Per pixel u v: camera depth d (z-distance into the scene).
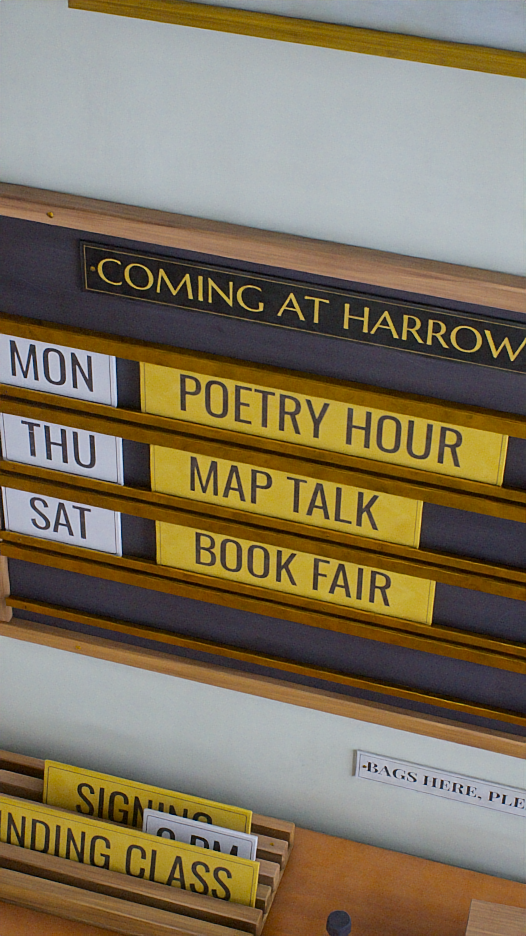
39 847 2.604
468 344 2.088
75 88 2.055
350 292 2.091
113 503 2.384
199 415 2.260
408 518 2.264
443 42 1.878
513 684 2.399
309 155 2.020
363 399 2.162
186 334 2.201
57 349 2.261
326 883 2.617
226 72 1.987
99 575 2.474
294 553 2.355
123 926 2.534
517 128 1.928
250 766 2.675
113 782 2.623
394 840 2.683
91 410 2.296
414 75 1.925
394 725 2.493
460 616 2.352
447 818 2.621
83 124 2.081
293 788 2.678
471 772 2.548
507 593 2.282
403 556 2.309
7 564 2.538
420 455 2.198
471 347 2.089
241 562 2.392
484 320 2.061
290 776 2.663
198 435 2.286
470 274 2.035
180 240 2.105
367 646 2.434
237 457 2.274
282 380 2.180
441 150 1.969
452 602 2.342
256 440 2.248
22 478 2.407
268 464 2.266
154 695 2.641
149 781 2.764
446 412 2.139
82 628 2.574
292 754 2.633
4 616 2.587
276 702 2.576
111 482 2.372
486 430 2.138
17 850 2.594
